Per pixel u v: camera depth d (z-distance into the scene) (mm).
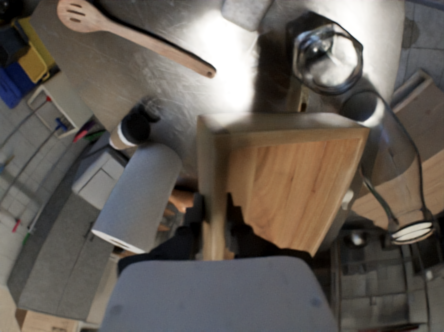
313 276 74
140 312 57
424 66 622
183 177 514
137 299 63
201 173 147
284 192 201
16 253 1008
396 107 784
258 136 106
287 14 178
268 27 197
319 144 184
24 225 1021
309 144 179
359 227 2205
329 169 185
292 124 124
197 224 121
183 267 81
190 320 55
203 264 84
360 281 1830
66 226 1208
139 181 351
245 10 171
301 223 240
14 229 904
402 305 1358
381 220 1040
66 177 1541
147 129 359
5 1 520
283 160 178
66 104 1210
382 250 1802
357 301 1684
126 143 345
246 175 172
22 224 1006
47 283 943
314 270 2145
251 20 179
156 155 397
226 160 108
